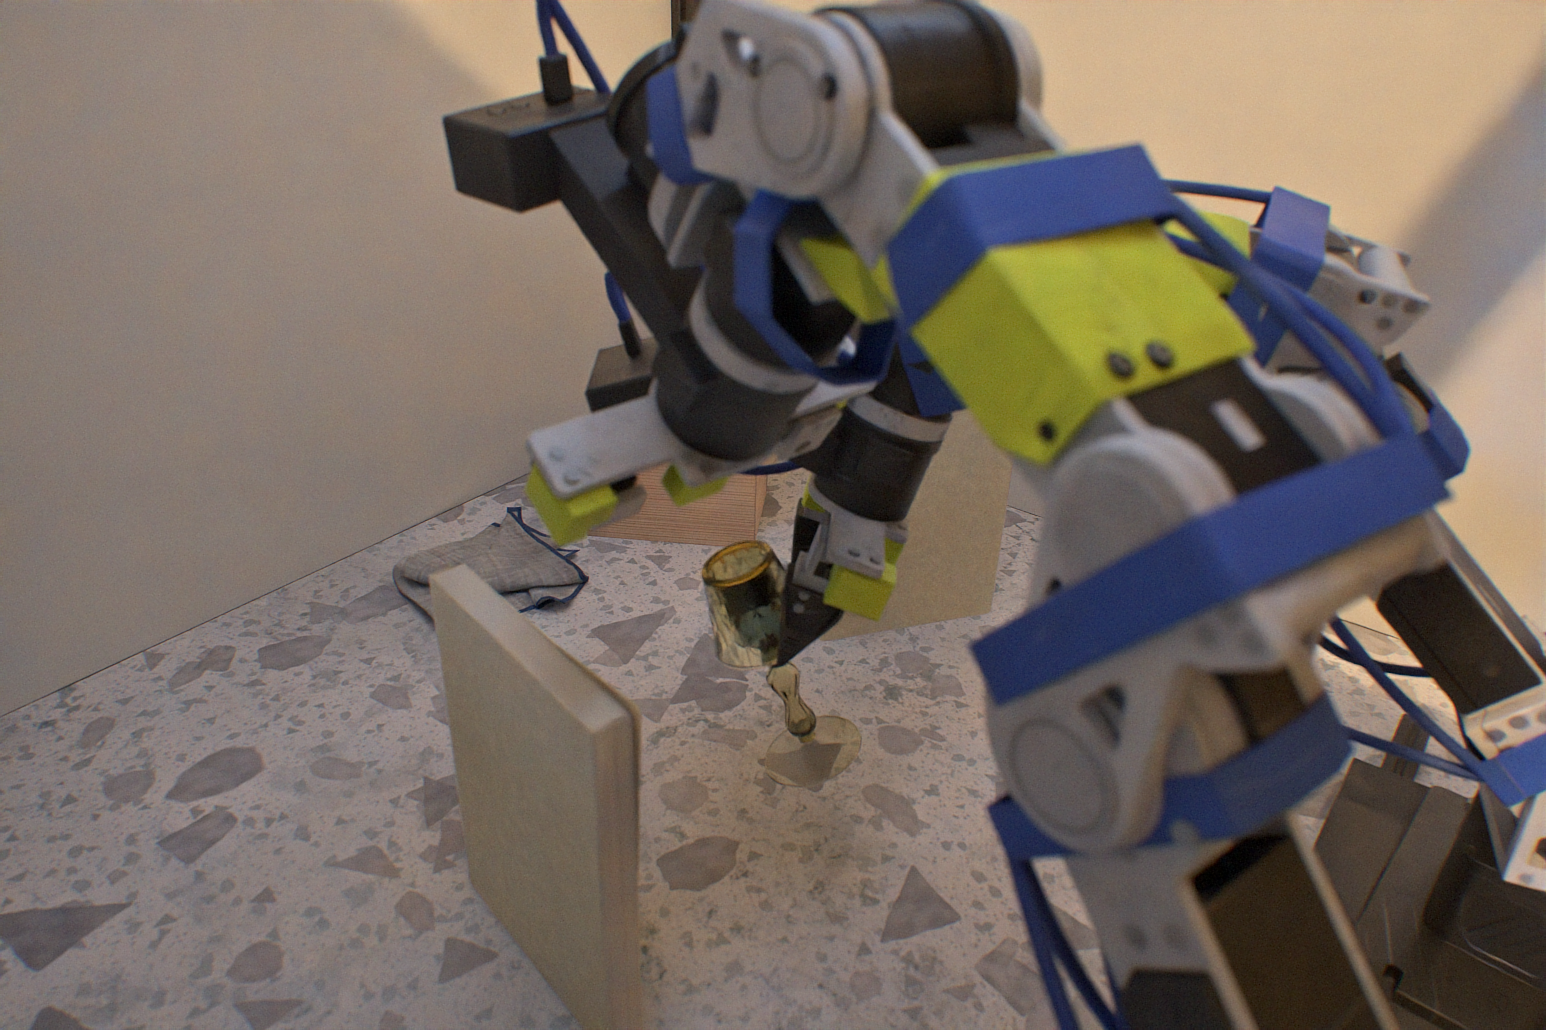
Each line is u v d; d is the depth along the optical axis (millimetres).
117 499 788
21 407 720
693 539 999
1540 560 826
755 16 321
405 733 770
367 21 827
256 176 797
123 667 822
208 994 587
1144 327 290
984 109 329
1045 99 918
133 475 792
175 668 823
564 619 894
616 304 575
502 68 936
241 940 617
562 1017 582
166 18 717
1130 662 278
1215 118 847
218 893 645
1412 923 609
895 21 314
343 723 777
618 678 831
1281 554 256
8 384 710
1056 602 290
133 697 793
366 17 826
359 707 792
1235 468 277
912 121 314
